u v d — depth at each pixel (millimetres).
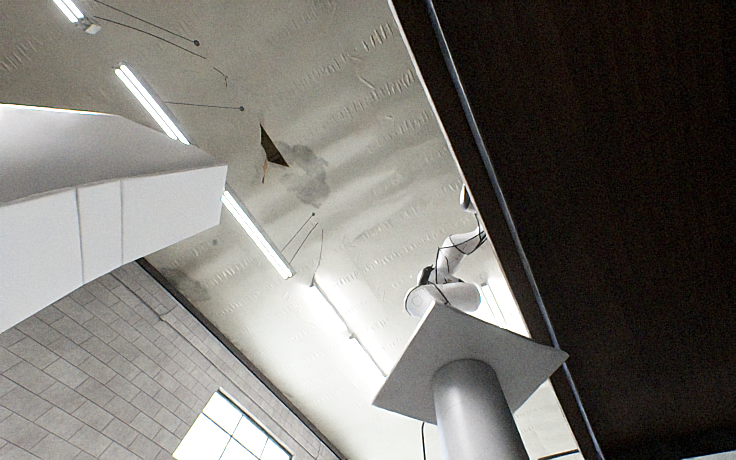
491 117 548
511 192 610
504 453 464
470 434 497
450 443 512
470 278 5629
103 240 655
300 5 3840
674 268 682
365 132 4475
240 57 4044
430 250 5349
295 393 6705
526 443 7745
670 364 810
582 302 728
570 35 495
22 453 3271
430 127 4495
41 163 563
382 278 5551
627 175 592
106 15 3839
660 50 504
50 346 3762
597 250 665
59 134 676
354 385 6676
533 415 7322
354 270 5459
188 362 5114
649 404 881
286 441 6268
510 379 671
